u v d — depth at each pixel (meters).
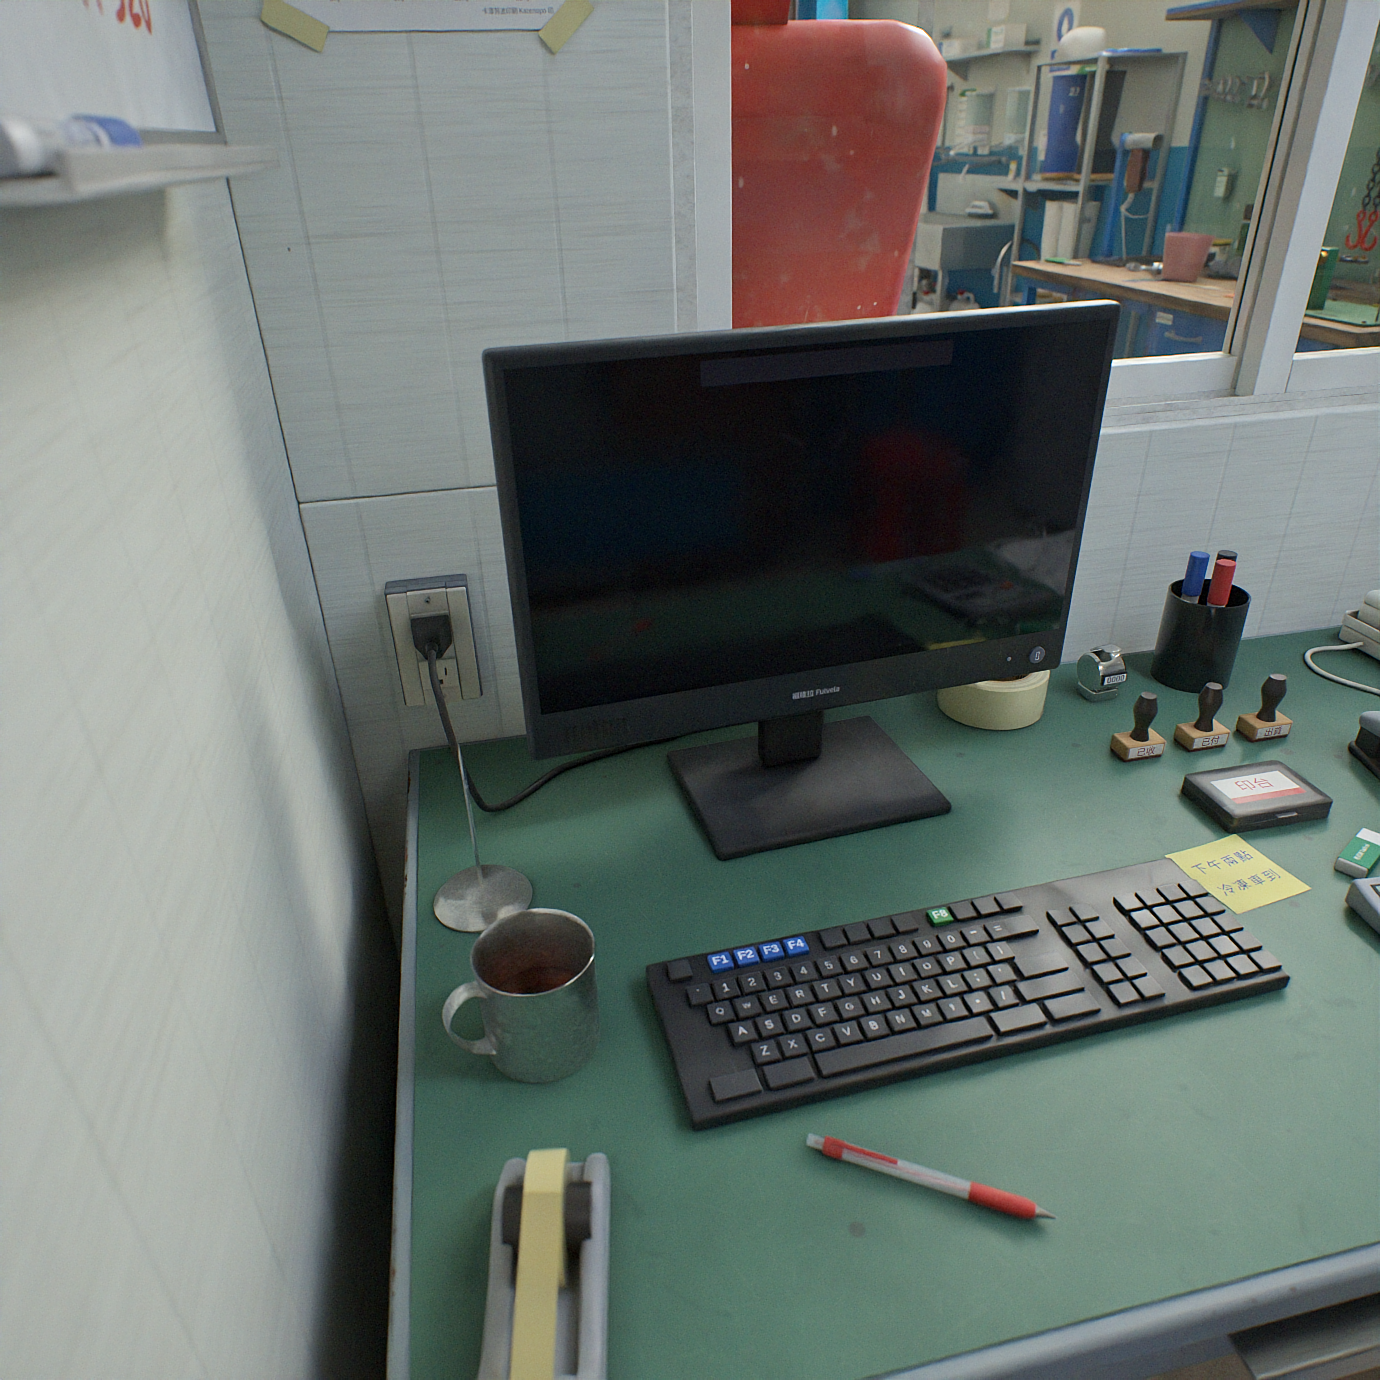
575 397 0.697
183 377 0.579
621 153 0.820
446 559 0.946
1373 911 0.752
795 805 0.898
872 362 0.747
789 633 0.837
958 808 0.908
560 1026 0.635
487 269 0.838
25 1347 0.285
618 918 0.791
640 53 0.790
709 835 0.868
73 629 0.381
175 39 0.609
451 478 0.912
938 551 0.842
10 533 0.340
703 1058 0.651
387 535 0.923
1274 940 0.751
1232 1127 0.613
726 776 0.941
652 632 0.799
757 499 0.772
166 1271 0.390
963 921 0.752
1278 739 0.995
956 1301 0.526
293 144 0.768
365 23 0.741
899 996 0.687
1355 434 1.106
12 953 0.306
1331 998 0.700
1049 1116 0.623
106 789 0.393
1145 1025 0.684
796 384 0.739
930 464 0.802
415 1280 0.543
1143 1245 0.550
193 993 0.461
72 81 0.419
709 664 0.828
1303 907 0.782
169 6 0.605
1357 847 0.825
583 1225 0.516
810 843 0.868
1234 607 1.031
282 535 0.808
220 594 0.597
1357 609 1.162
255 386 0.779
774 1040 0.662
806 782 0.929
